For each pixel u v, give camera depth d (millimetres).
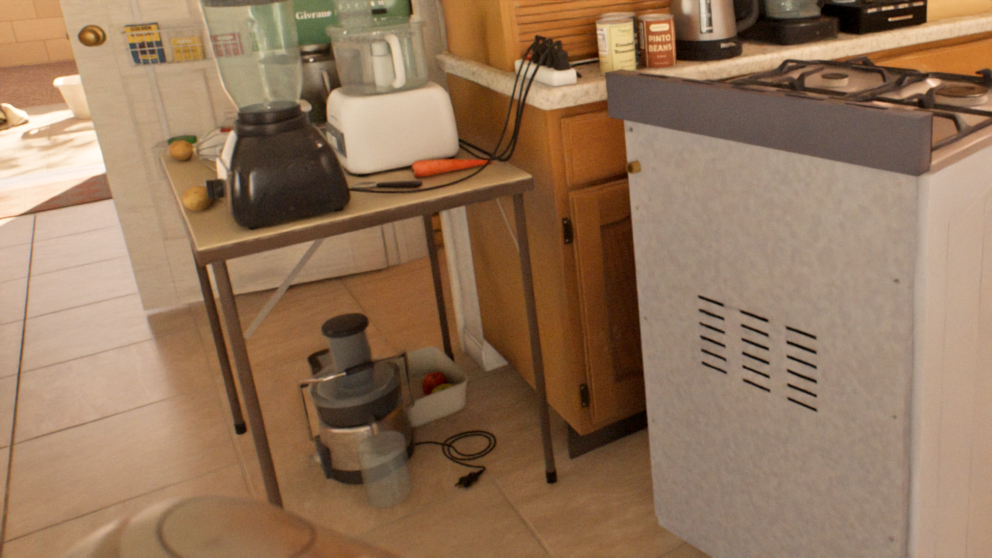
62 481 2083
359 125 1776
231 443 2207
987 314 1409
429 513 1923
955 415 1386
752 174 1361
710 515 1659
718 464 1603
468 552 1801
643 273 1604
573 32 1999
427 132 1857
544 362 2099
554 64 1754
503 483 2013
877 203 1219
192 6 2767
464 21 2080
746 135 1327
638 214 1570
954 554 1487
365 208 1621
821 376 1375
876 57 2280
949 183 1227
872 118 1169
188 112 2843
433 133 1865
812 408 1583
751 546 1601
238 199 1507
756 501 1559
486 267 2310
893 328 1257
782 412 1455
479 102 2082
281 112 1541
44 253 3528
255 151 1512
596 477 2021
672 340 1599
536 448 2138
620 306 1959
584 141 1809
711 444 1602
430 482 2027
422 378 2470
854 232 1259
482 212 2240
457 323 2595
